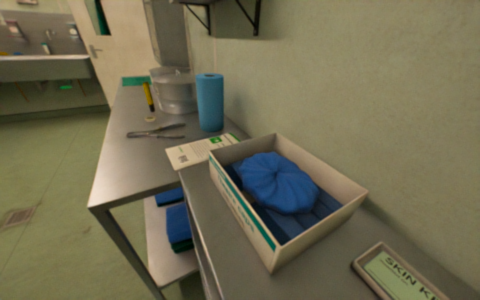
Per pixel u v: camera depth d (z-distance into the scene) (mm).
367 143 329
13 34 2143
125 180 479
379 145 312
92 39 2177
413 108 260
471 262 243
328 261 264
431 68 234
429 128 249
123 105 979
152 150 607
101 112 3042
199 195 366
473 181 225
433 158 253
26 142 2157
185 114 894
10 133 2332
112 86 2524
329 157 411
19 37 2111
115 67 2422
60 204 1398
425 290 228
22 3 2117
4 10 2079
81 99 2865
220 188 360
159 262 843
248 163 368
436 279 248
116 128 739
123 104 993
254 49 573
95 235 1192
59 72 2225
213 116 694
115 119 816
